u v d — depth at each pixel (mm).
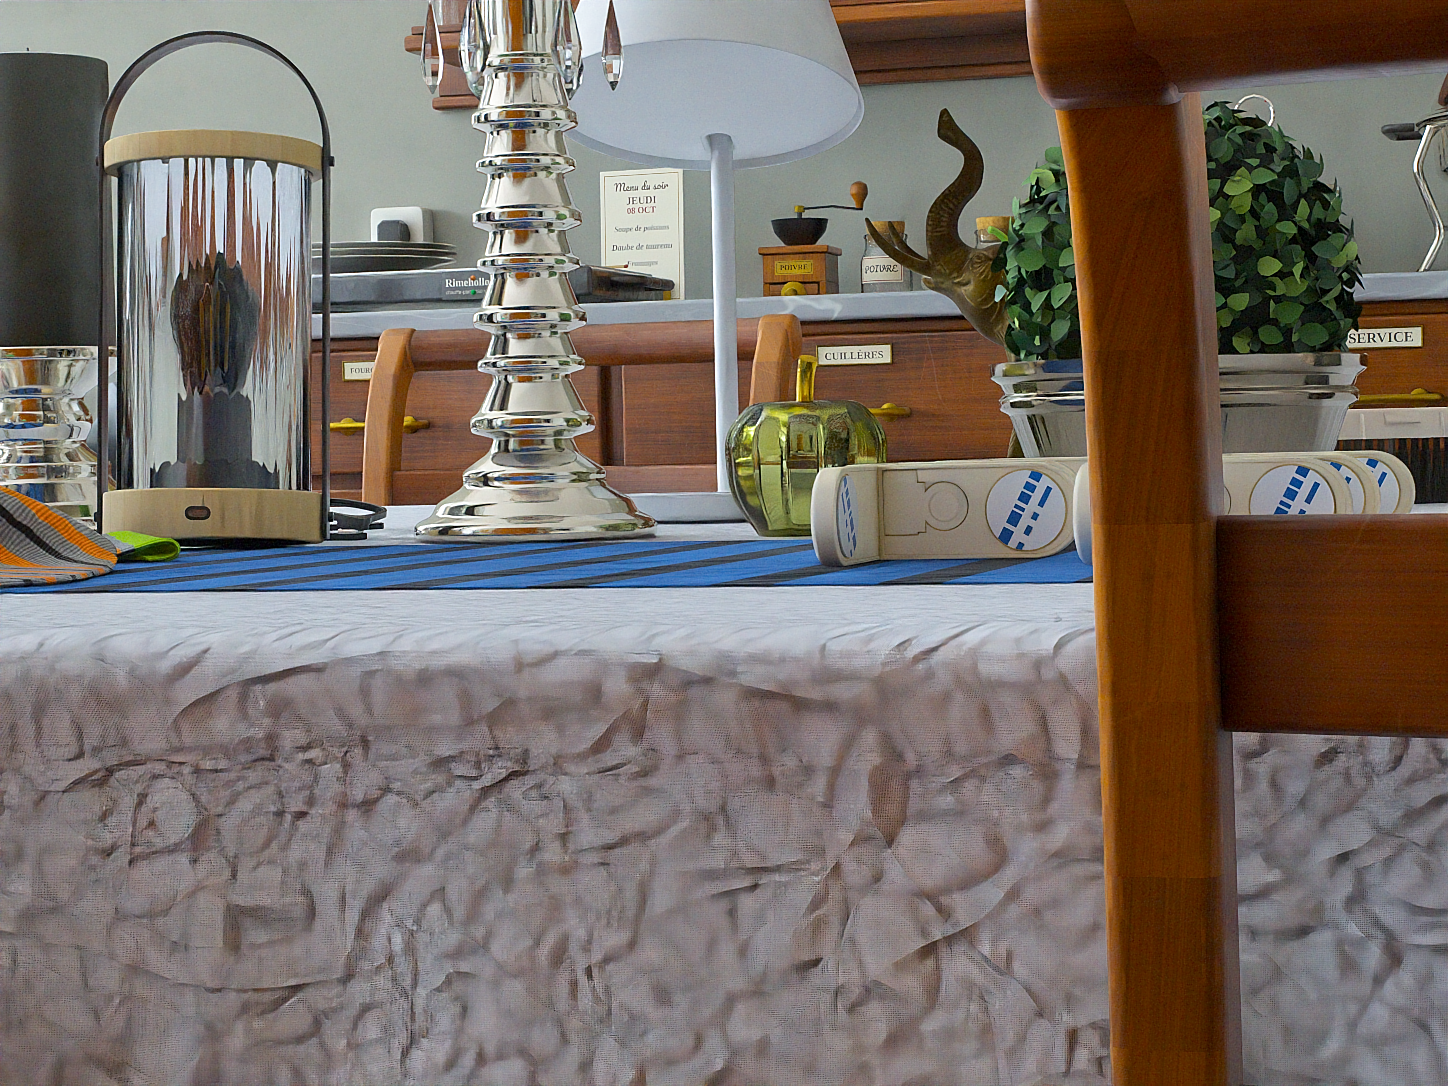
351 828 746
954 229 1856
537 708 725
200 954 757
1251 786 679
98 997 766
